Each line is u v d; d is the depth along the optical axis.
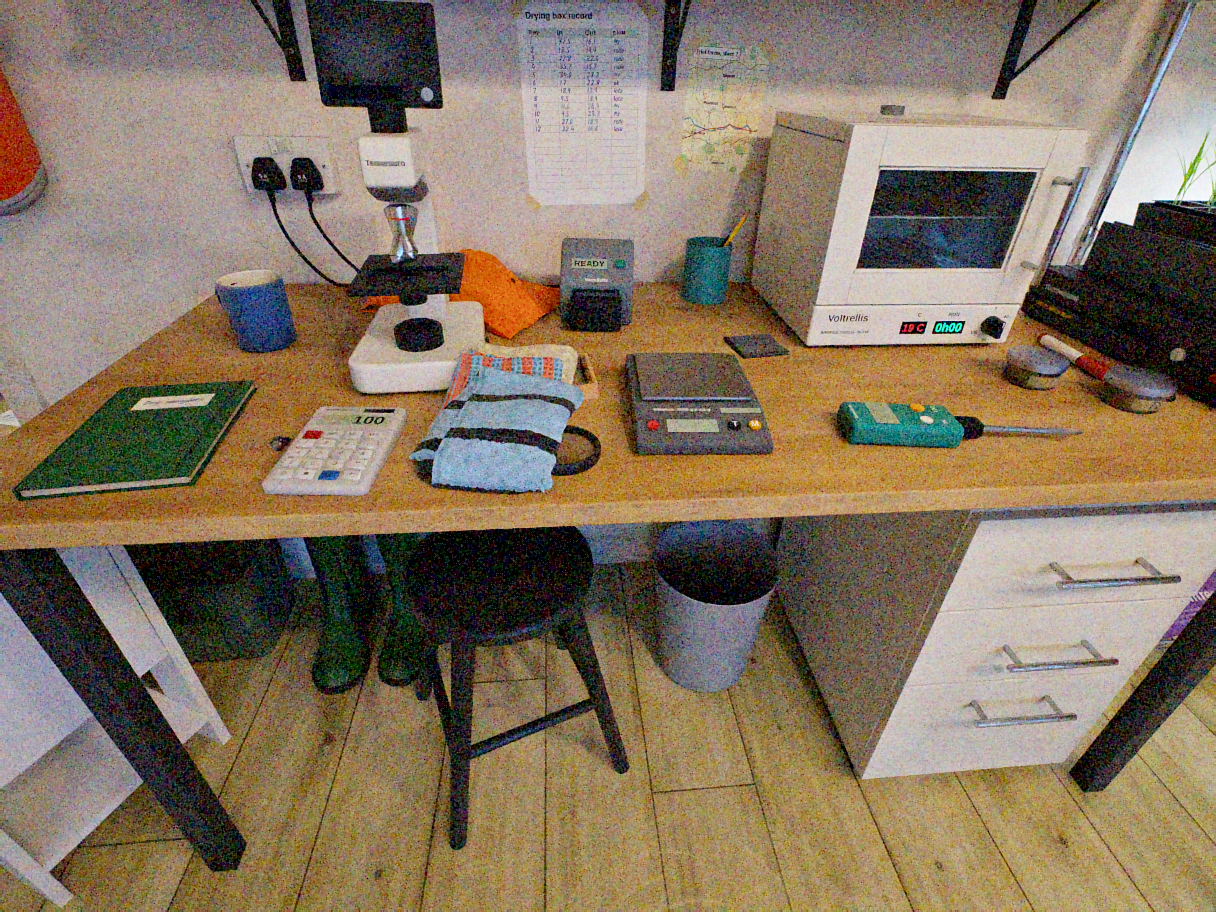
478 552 0.950
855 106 1.052
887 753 1.032
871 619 1.017
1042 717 0.941
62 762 1.001
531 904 0.931
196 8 0.896
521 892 0.944
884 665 0.980
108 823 1.014
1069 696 0.988
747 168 1.090
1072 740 1.068
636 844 1.006
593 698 1.008
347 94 0.623
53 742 0.849
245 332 0.820
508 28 0.945
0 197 0.905
